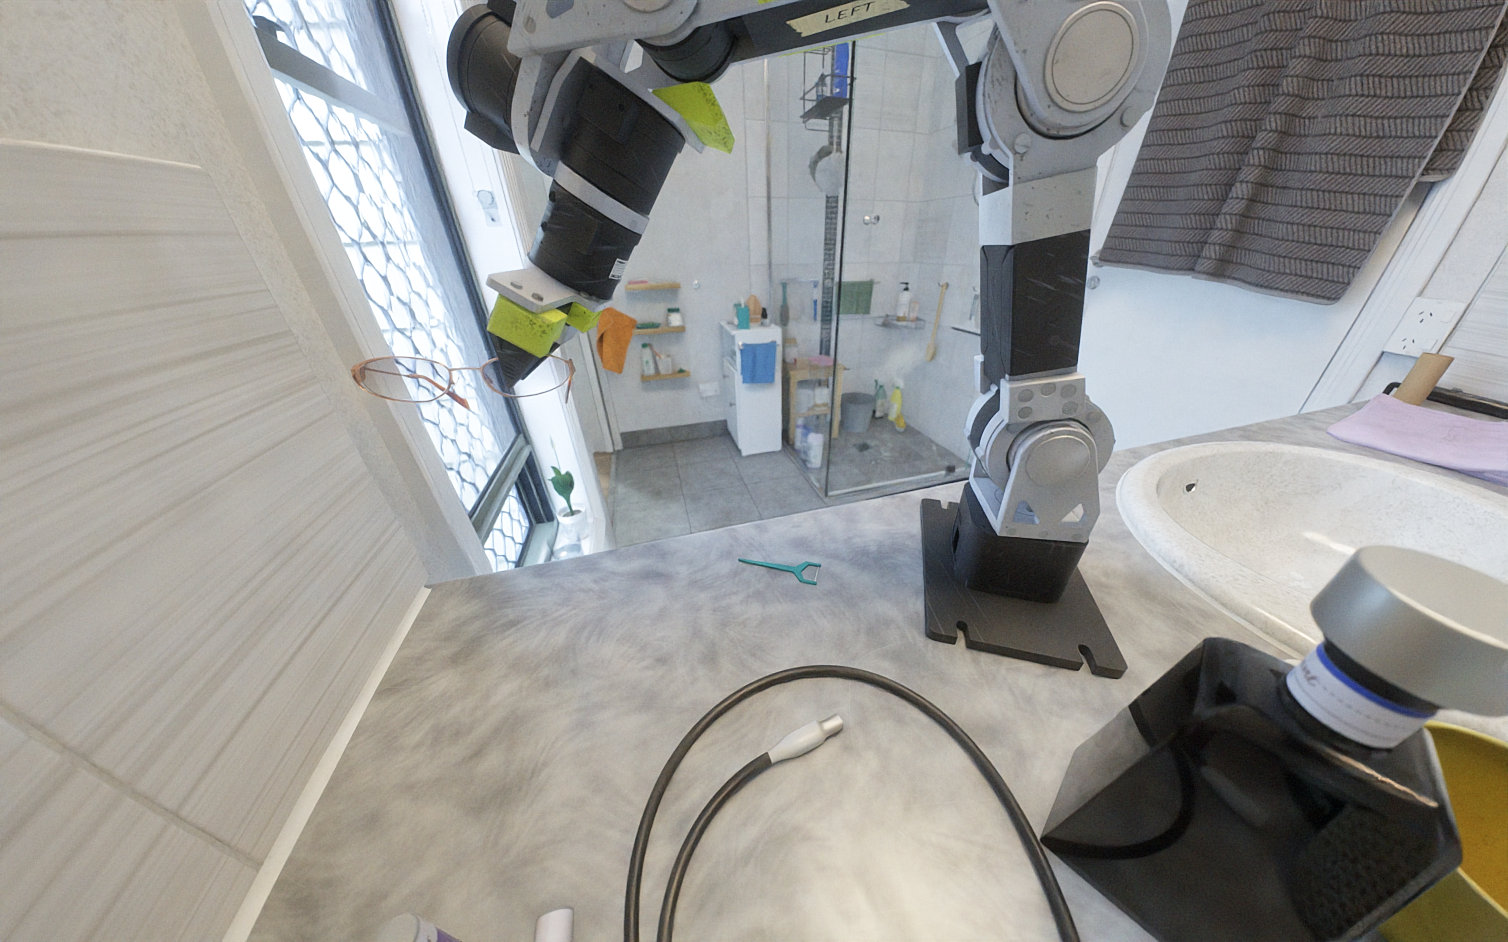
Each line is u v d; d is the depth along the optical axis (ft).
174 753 0.493
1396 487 1.511
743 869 0.592
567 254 0.783
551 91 0.671
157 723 0.482
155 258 0.556
